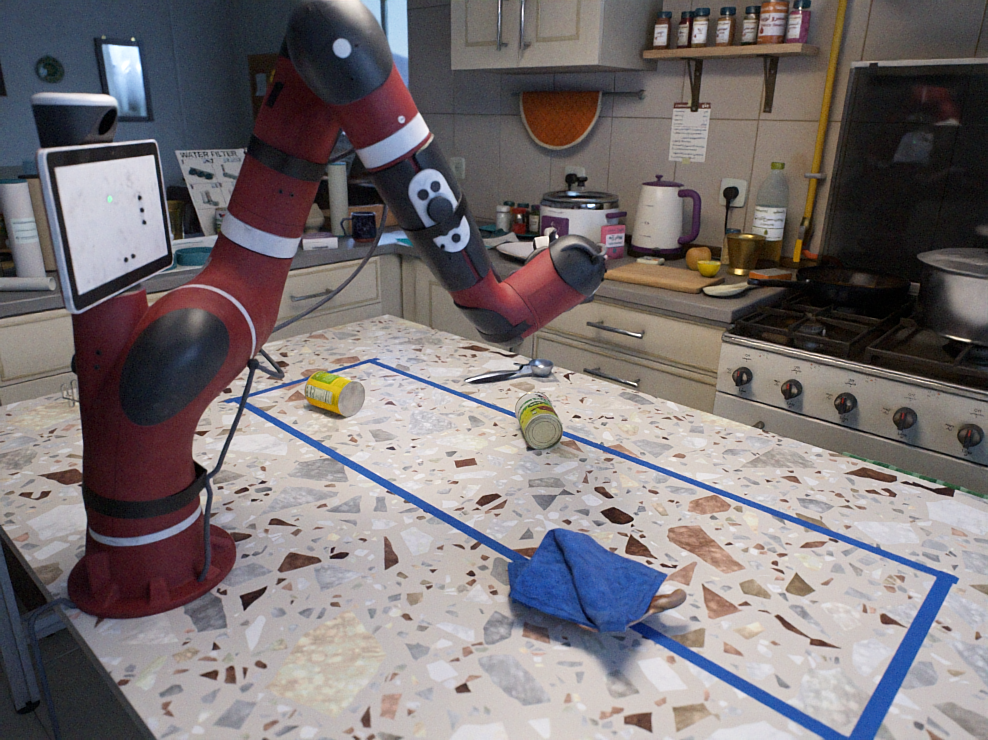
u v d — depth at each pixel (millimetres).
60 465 1244
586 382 1669
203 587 918
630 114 2328
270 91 926
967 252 1467
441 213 845
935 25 1721
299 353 1833
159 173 912
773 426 1569
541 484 1207
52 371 1693
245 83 6082
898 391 1382
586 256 957
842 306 1762
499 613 895
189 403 836
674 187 2111
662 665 815
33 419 1423
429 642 844
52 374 1695
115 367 821
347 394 1439
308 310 1118
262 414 1464
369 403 1528
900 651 842
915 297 1794
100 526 875
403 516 1105
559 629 869
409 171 819
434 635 855
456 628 868
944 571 993
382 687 777
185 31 5800
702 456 1316
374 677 791
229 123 6252
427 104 2944
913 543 1057
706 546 1041
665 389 1810
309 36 744
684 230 2298
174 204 2278
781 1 1851
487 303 927
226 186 2410
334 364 1759
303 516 1101
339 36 742
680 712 751
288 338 1952
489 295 924
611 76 2342
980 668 818
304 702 756
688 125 2201
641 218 2157
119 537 876
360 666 806
